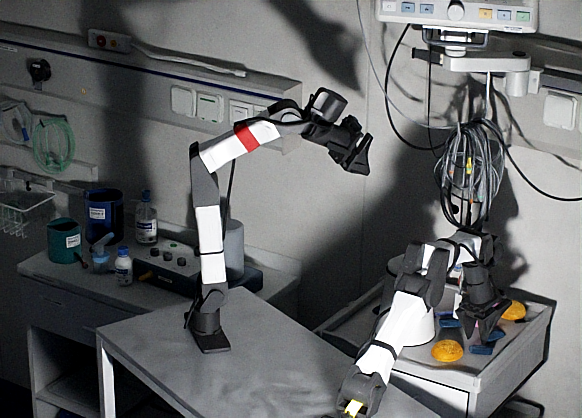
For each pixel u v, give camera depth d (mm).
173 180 4139
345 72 3688
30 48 4162
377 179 3745
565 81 3204
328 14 3657
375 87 3653
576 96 3238
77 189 4279
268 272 4007
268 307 3479
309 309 4019
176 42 3963
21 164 4429
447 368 3240
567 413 3656
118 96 4028
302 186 3888
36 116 4365
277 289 3908
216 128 3870
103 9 4070
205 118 3860
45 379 4218
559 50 3268
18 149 4415
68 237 3998
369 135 3184
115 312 3852
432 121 3492
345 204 3829
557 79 3213
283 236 3983
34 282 3996
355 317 3471
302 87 3777
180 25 3935
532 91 3246
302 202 3907
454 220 3312
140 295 3857
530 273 3581
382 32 3586
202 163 3130
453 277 3715
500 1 3052
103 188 4208
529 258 3568
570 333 3572
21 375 4825
